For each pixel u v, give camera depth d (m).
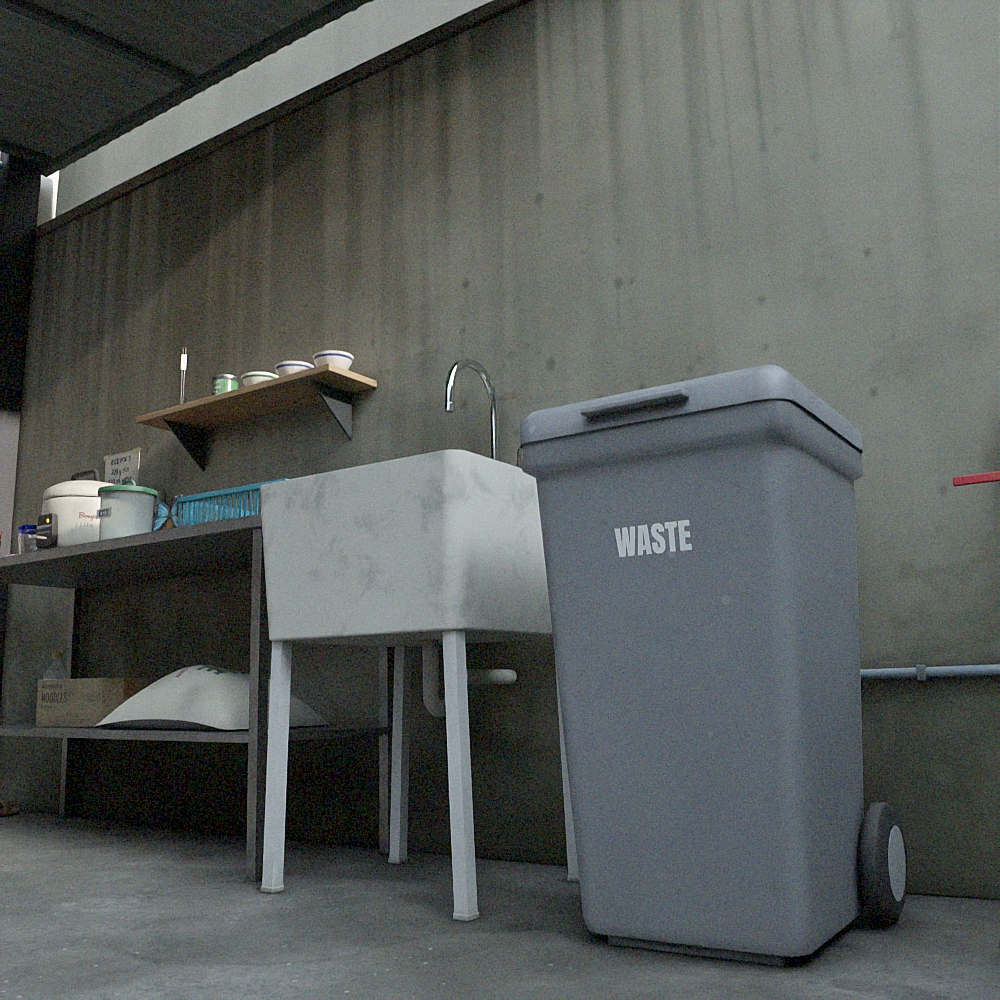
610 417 1.572
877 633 1.951
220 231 3.346
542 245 2.562
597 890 1.545
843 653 1.619
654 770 1.506
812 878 1.401
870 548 1.983
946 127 2.014
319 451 2.915
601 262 2.451
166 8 3.150
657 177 2.395
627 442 1.555
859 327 2.061
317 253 3.049
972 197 1.965
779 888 1.385
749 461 1.458
